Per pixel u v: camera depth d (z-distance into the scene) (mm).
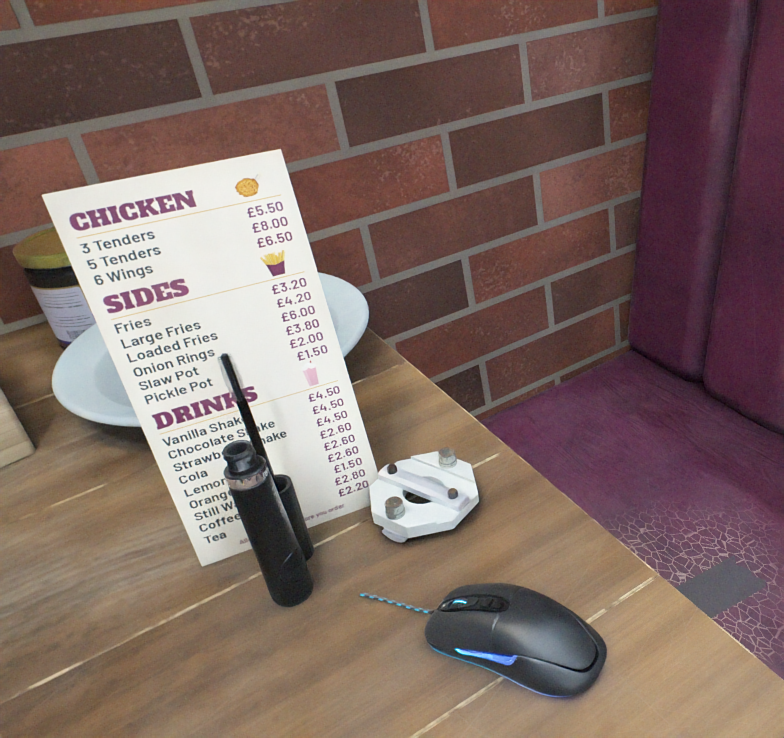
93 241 379
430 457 492
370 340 653
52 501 506
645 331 1120
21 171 663
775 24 829
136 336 400
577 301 1110
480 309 1013
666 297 1068
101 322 391
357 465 475
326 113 796
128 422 513
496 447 527
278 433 448
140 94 692
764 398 974
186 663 397
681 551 835
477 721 362
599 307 1141
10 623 425
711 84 916
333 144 812
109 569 454
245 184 401
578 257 1078
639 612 408
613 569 433
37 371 640
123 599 434
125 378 404
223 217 401
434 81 851
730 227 949
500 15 867
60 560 462
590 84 975
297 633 409
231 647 404
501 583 401
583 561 439
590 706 365
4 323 700
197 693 382
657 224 1046
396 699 374
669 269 1049
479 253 977
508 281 1022
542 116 952
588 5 929
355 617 416
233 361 383
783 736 348
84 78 663
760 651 728
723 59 895
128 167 709
